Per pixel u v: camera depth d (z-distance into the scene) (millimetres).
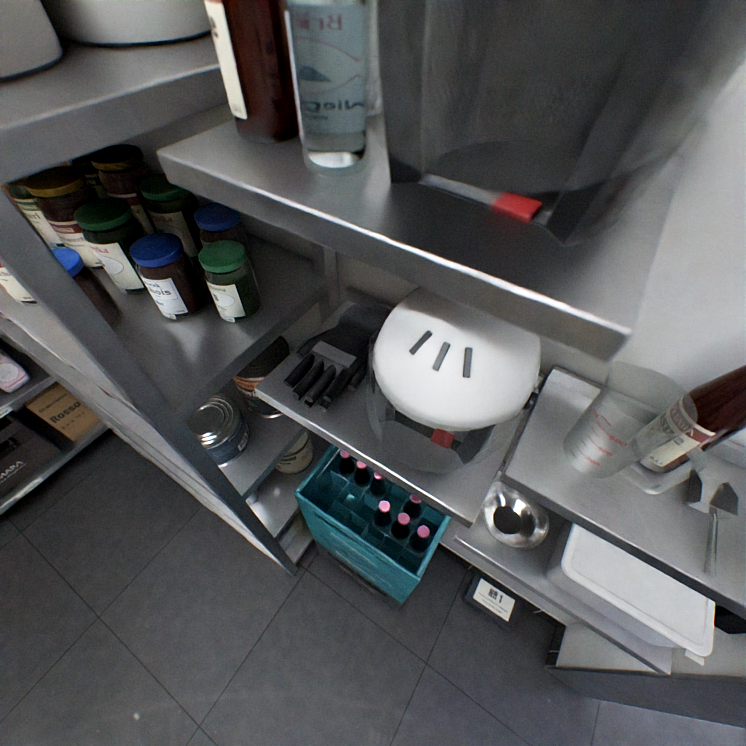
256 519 988
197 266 771
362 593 1565
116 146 726
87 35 411
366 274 735
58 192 628
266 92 327
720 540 487
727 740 1311
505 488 873
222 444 840
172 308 647
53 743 1272
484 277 242
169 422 557
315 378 636
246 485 874
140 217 763
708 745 1302
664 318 481
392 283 712
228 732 1297
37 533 1684
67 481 1834
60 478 1843
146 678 1382
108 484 1829
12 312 677
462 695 1371
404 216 285
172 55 403
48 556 1627
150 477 1855
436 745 1288
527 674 1412
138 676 1385
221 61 317
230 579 1587
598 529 501
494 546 822
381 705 1349
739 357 463
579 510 507
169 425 560
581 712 1349
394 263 276
